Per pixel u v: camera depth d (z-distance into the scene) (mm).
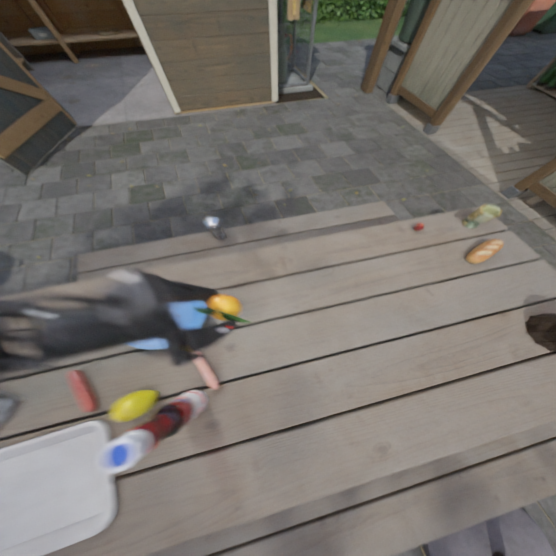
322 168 1866
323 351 459
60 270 1375
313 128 2161
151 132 2119
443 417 403
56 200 1671
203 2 1594
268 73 2109
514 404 414
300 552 516
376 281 538
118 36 2779
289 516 545
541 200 1617
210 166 1872
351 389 425
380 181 1787
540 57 3036
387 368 443
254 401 415
